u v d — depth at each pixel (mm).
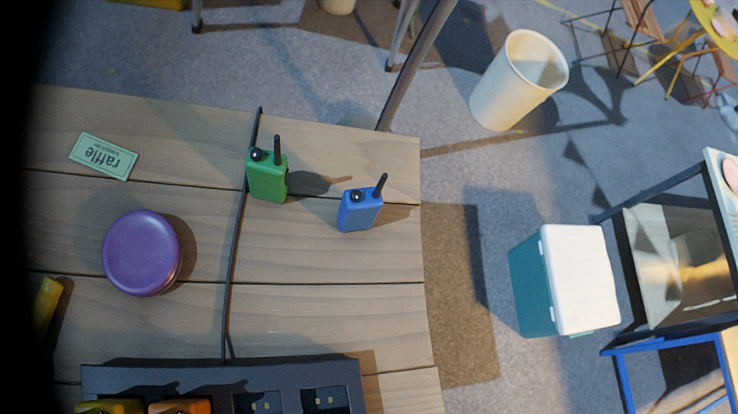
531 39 1566
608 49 2711
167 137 321
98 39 488
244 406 303
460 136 1563
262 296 382
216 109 390
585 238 1452
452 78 1631
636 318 1914
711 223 2334
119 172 252
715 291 2090
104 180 233
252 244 393
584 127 2188
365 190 458
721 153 1561
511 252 1500
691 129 3167
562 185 1899
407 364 505
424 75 1522
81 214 198
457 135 1553
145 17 633
